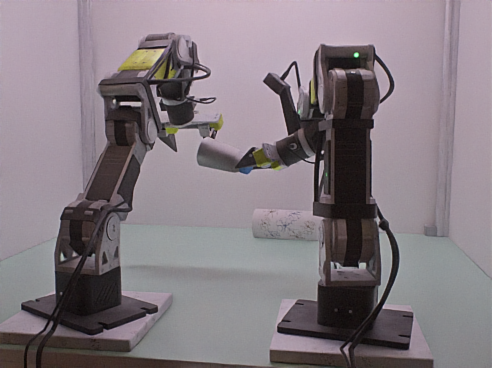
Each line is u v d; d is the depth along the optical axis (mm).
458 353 767
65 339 774
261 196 1612
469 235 1299
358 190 803
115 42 1619
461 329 854
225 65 1581
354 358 682
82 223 830
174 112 1140
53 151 1472
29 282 1085
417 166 1540
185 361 740
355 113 782
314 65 851
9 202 1273
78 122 1616
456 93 1465
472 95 1301
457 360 744
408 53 1507
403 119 1530
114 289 863
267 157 1026
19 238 1319
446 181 1508
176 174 1641
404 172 1547
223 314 914
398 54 1511
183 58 1077
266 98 1576
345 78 774
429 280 1112
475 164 1261
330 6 1521
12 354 775
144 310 850
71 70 1564
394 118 1533
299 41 1544
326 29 1530
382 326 790
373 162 1555
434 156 1530
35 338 745
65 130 1537
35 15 1367
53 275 1133
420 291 1041
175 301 977
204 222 1646
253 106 1584
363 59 840
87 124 1630
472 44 1312
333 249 780
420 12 1490
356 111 780
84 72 1619
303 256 1300
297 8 1534
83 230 829
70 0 1549
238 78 1581
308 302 891
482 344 798
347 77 778
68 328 800
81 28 1598
